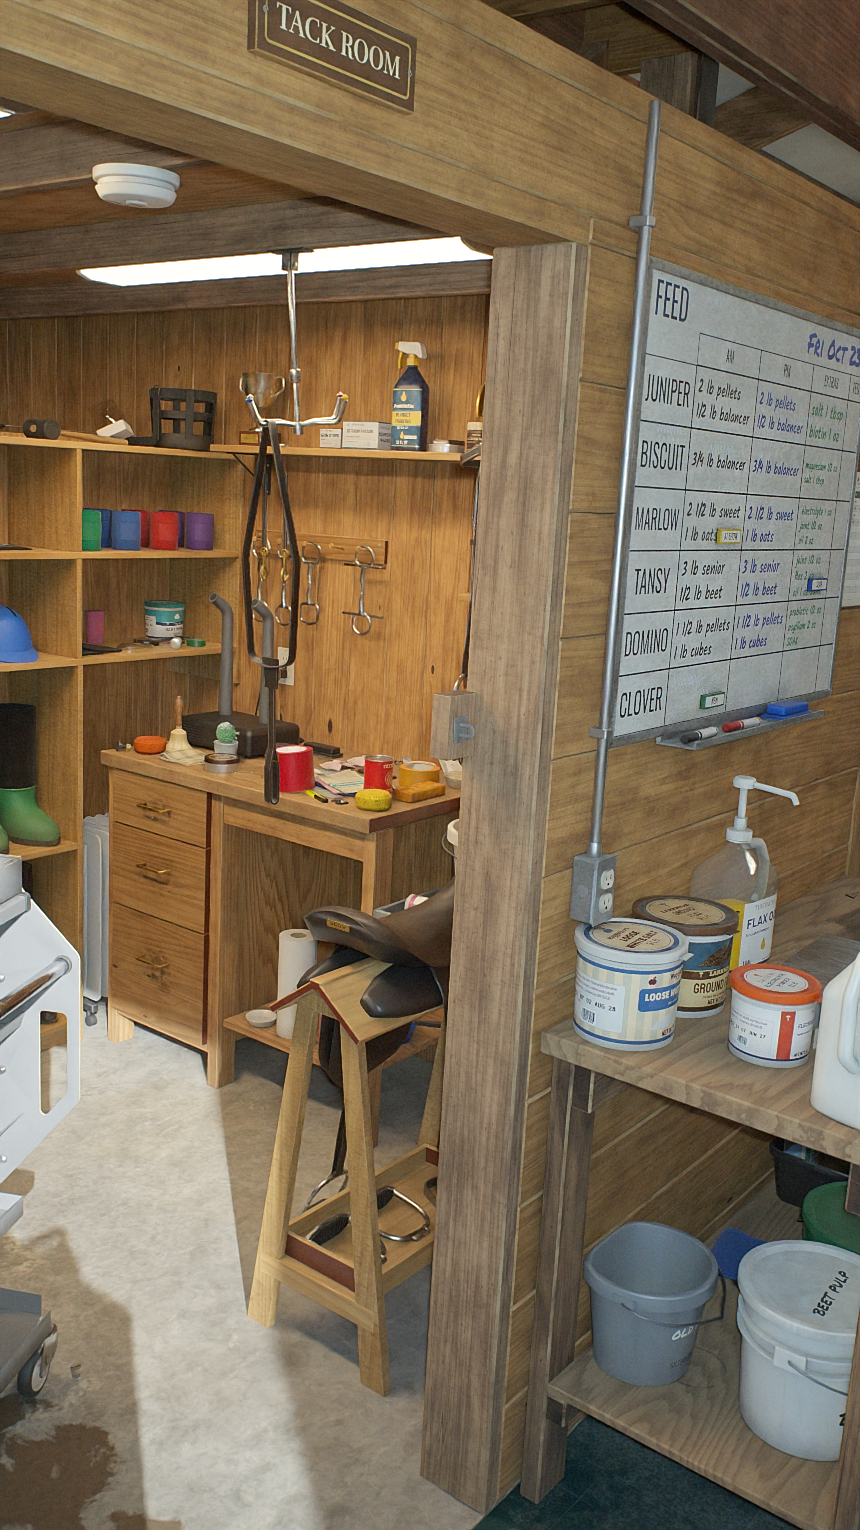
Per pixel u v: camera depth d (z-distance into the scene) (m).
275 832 3.439
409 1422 2.435
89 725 4.770
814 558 2.621
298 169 1.482
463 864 2.066
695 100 3.172
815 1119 1.831
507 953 2.035
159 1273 2.846
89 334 4.494
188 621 4.343
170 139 1.380
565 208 1.776
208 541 4.112
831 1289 2.106
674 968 2.018
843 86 2.463
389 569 3.819
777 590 2.505
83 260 3.005
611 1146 2.370
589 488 1.944
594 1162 2.327
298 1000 2.497
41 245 3.089
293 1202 3.155
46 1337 2.446
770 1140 3.019
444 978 2.520
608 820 2.159
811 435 2.508
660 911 2.201
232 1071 3.754
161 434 3.910
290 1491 2.253
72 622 3.730
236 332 4.070
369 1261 2.474
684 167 2.002
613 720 2.084
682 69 3.156
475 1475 2.219
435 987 2.512
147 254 2.874
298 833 3.388
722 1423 2.129
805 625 2.642
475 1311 2.172
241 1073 3.823
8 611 3.661
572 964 2.145
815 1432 2.041
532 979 2.050
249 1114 3.579
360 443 3.669
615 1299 2.154
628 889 2.257
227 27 1.283
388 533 3.804
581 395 1.885
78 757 3.795
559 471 1.872
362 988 2.466
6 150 2.201
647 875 2.304
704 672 2.318
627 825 2.215
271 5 1.303
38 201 2.759
